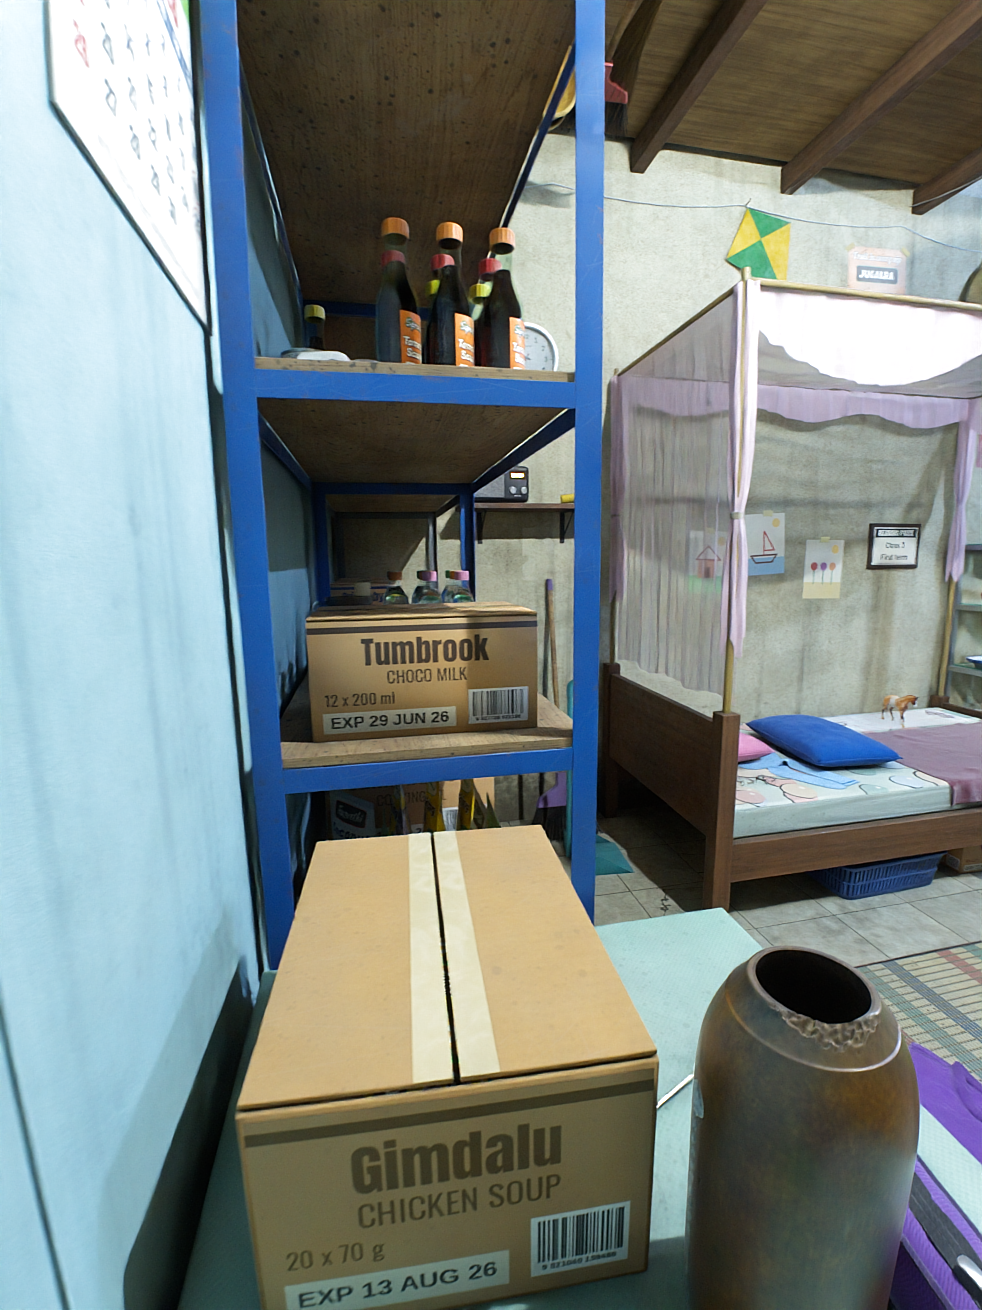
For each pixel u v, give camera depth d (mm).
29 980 250
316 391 602
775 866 1884
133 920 360
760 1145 272
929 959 1723
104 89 349
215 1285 356
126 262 390
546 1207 341
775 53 1898
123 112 378
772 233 2516
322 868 548
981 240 2747
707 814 1860
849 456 2780
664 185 2414
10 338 257
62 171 305
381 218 1053
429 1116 319
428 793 1206
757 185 2491
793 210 2540
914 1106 268
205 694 540
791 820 1909
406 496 1814
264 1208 314
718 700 2841
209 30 533
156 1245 357
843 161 2443
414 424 849
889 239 2651
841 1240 262
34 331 277
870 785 2015
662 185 2413
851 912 1972
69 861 290
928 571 2972
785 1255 271
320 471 1279
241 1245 379
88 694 319
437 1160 325
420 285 1322
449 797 1330
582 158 617
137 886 369
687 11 1746
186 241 515
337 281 1294
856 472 2801
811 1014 344
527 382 642
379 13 642
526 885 516
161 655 433
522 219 2326
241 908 631
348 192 974
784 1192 266
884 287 2679
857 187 2582
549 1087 328
